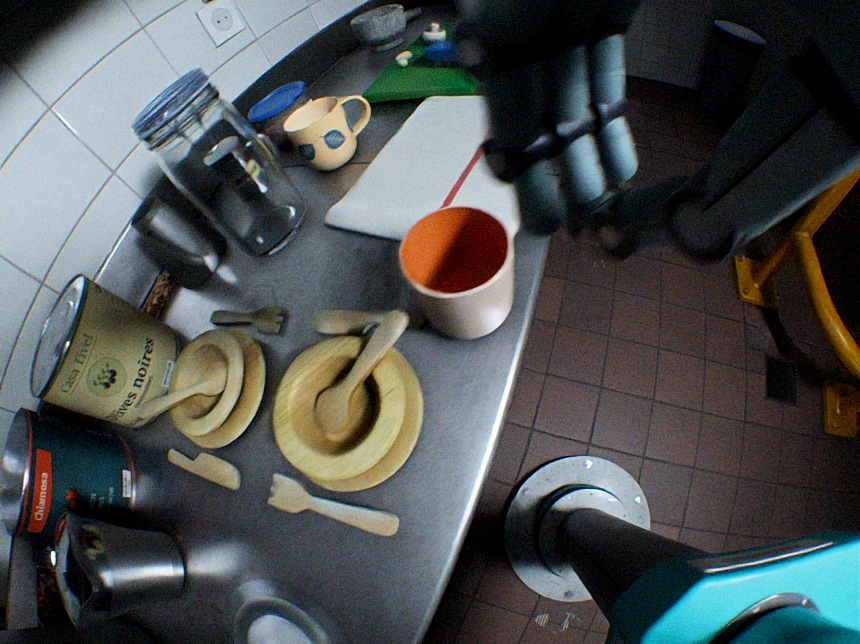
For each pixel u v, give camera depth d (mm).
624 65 1751
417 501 224
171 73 359
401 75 489
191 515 257
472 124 395
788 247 728
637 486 820
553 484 899
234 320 341
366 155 428
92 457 247
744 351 908
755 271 942
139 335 297
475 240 263
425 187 357
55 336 227
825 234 922
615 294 1158
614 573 340
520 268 288
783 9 671
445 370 264
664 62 1562
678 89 1634
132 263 402
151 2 258
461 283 293
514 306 273
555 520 776
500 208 314
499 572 854
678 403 924
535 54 53
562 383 1074
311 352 261
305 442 231
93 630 148
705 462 810
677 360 985
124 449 306
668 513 783
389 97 475
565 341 1135
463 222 246
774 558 126
